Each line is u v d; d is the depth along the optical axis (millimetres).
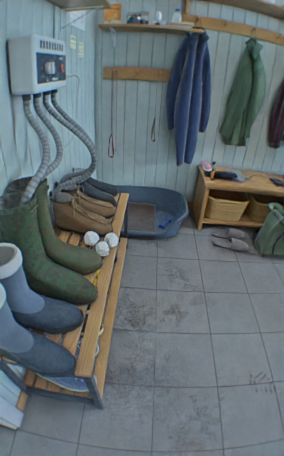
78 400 830
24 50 591
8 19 537
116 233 1187
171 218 2109
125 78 1649
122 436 781
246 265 1687
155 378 1012
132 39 1491
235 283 1539
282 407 863
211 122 1833
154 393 951
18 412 756
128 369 1042
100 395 845
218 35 1437
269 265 1695
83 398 840
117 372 1025
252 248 1853
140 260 1677
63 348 629
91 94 1659
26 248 707
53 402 868
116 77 1645
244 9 1291
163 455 720
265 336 1204
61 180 1168
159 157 2031
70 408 858
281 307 1372
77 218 1109
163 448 745
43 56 656
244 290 1489
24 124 813
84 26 1218
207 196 1824
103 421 828
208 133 1887
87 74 1481
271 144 1832
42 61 659
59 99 1100
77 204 1138
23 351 568
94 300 826
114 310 1209
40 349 595
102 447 734
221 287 1506
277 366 1048
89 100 1632
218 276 1587
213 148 1960
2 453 623
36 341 608
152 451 734
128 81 1678
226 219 1990
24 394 840
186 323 1277
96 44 1514
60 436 747
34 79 650
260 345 1158
